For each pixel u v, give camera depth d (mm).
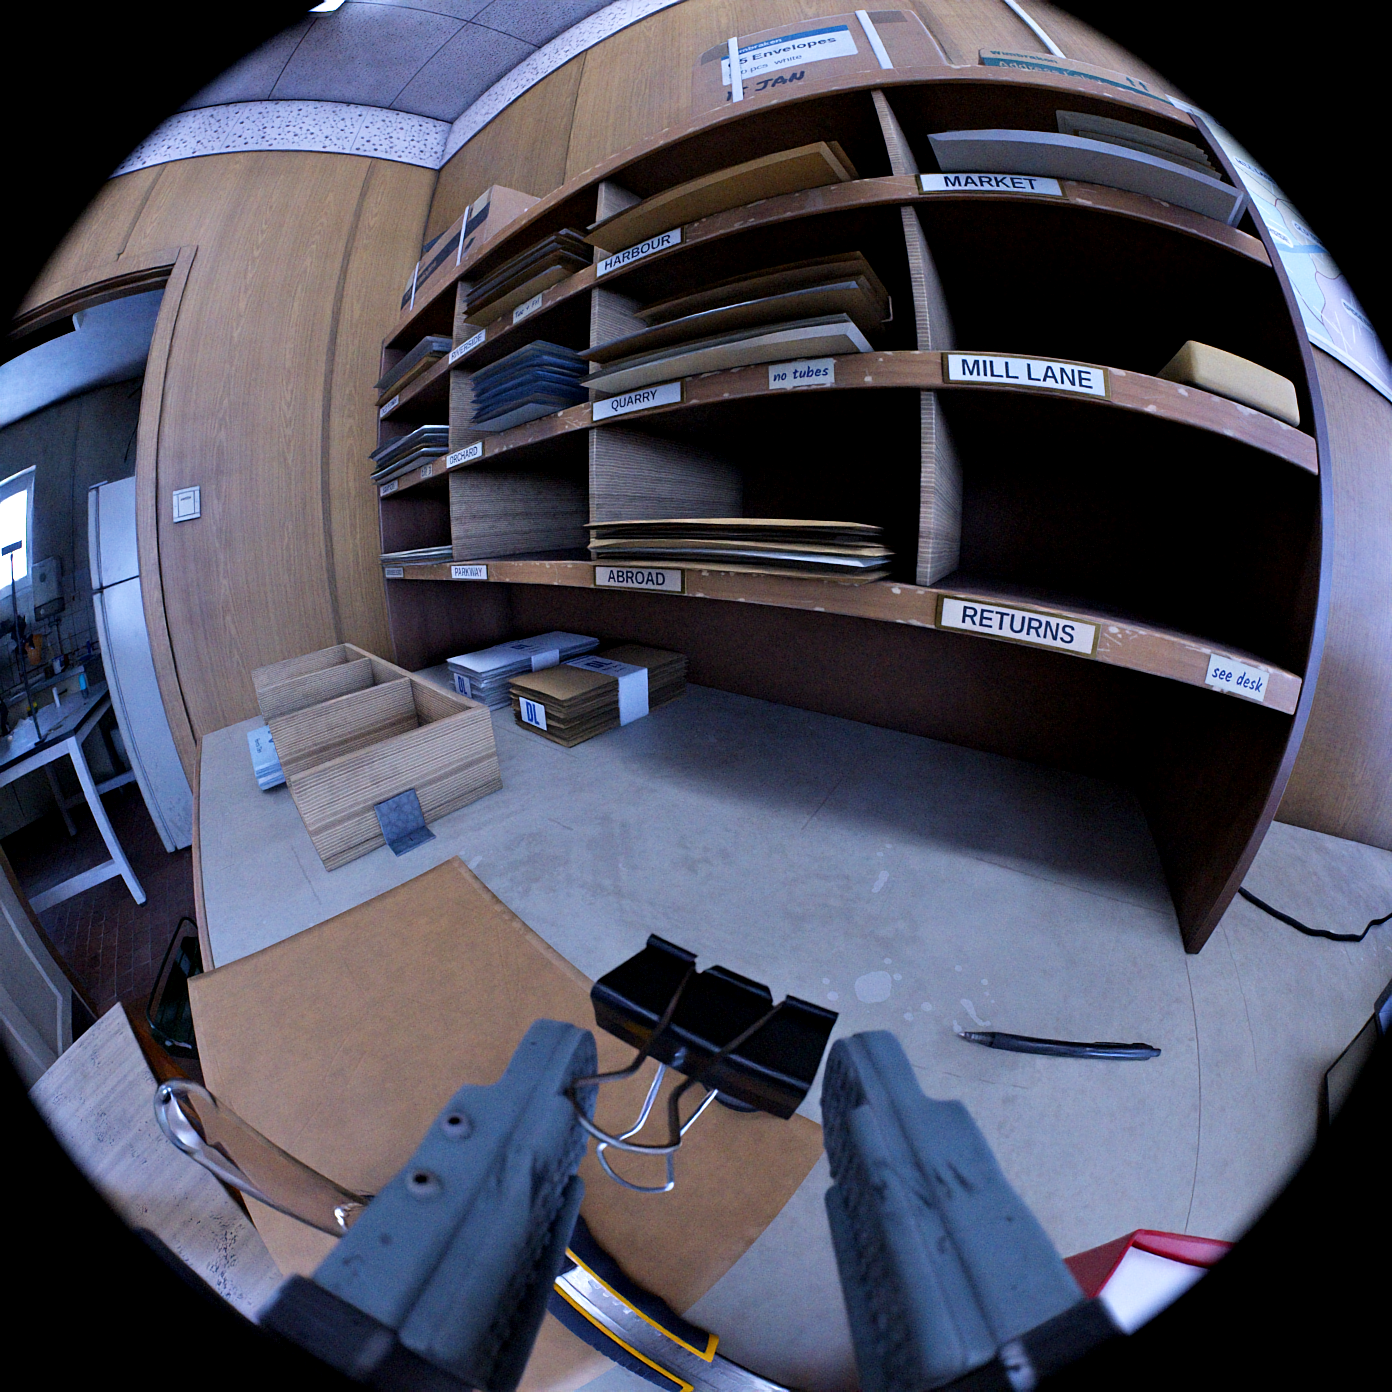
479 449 459
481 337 413
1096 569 364
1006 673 457
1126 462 260
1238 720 180
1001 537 421
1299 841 194
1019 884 286
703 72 175
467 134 648
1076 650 203
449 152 712
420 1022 191
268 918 230
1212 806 198
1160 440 180
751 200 215
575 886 313
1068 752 428
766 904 298
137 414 1224
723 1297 72
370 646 1227
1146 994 159
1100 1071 129
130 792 1483
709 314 234
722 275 318
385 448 571
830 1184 120
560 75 437
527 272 323
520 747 521
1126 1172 65
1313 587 89
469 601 875
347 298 810
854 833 369
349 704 431
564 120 505
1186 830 231
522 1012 210
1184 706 281
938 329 236
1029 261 192
